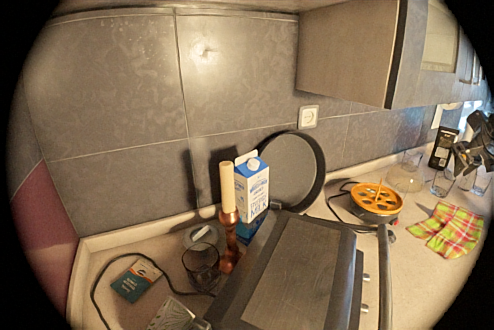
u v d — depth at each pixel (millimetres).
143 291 464
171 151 575
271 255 434
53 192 461
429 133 1166
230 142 640
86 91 438
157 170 579
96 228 563
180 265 542
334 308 329
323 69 542
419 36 359
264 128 672
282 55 603
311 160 772
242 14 515
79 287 432
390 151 1037
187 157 601
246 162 536
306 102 702
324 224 514
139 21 431
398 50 359
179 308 372
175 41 478
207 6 481
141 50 456
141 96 493
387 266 378
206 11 479
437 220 658
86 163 493
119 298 448
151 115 519
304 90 627
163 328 344
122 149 521
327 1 435
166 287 483
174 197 632
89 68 424
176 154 584
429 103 457
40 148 434
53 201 452
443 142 946
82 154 481
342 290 359
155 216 629
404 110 962
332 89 528
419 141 1142
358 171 944
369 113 858
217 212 697
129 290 460
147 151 548
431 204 746
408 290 454
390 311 300
